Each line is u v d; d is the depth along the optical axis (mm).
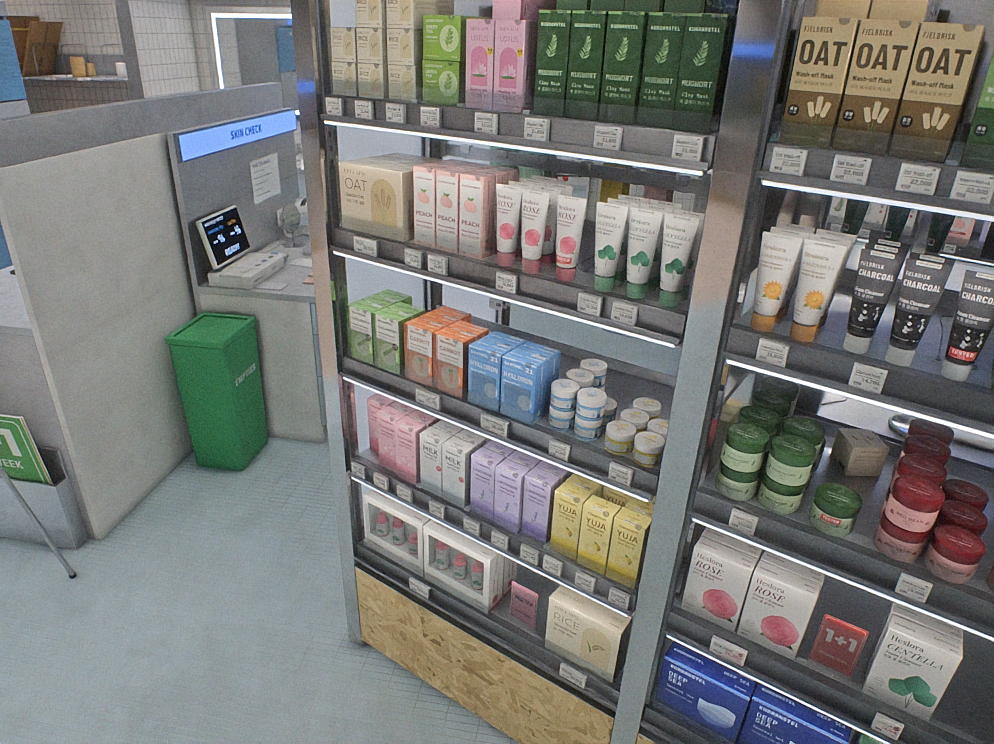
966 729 1146
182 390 2862
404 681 2077
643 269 1166
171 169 2785
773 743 1377
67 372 2325
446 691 1972
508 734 1867
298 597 2371
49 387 2281
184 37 5072
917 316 944
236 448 2969
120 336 2584
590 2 1114
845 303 1215
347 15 1443
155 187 2695
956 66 812
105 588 2364
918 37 823
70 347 2328
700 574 1332
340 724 1935
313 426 3230
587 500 1441
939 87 830
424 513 1718
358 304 1643
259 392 3100
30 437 2297
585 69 1090
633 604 1435
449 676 1932
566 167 1608
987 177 813
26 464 2372
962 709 1183
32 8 5265
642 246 1153
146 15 4617
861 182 897
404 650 2025
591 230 1585
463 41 1218
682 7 1031
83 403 2419
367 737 1902
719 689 1397
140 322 2695
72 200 2262
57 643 2138
